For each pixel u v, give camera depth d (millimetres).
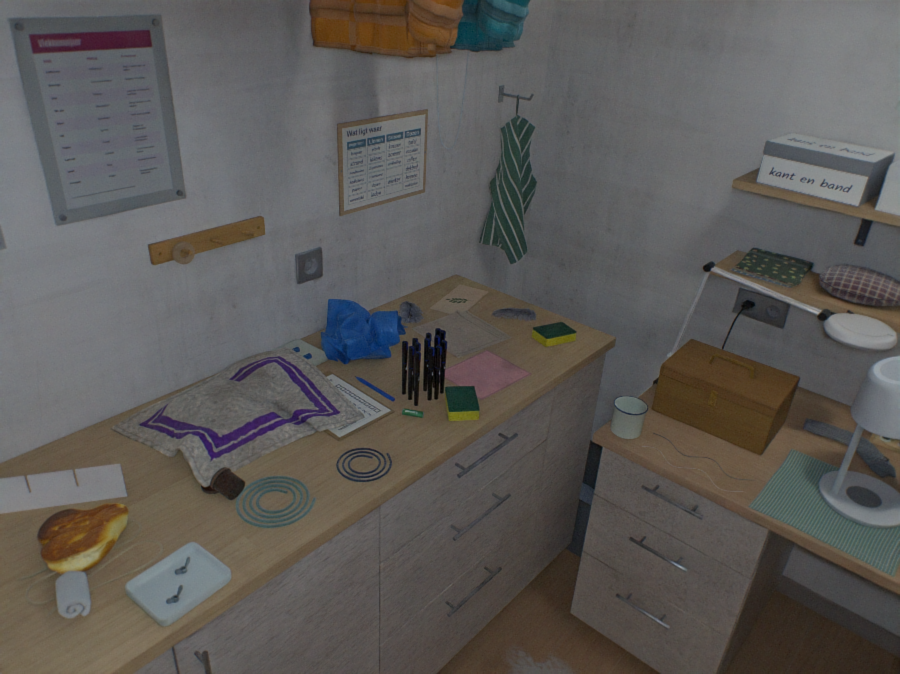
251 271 1678
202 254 1559
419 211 2060
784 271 1876
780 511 1592
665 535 1811
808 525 1556
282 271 1750
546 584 2338
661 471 1720
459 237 2252
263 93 1531
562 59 2230
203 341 1645
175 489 1339
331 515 1299
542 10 2157
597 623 2096
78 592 1070
